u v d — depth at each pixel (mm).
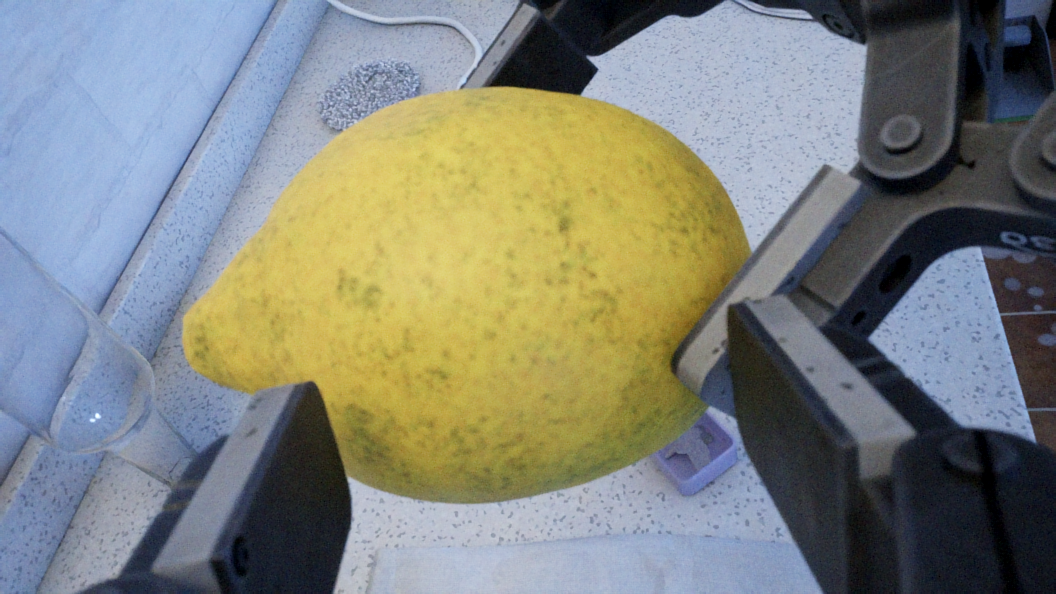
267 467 83
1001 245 112
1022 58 1825
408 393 112
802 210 114
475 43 778
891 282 117
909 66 111
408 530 475
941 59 108
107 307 594
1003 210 102
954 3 108
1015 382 441
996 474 59
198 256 678
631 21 176
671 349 120
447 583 447
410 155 117
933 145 105
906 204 110
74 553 524
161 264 636
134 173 638
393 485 124
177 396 590
